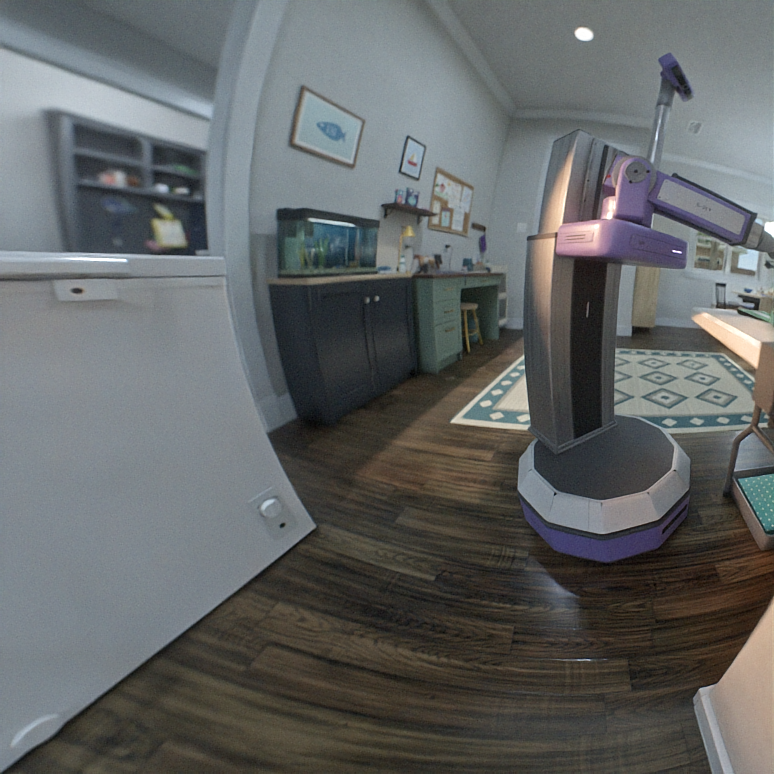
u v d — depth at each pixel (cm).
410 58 67.5
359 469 48.5
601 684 27.2
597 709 21.7
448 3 63.3
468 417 109.6
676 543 73.0
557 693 22.4
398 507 46.5
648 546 63.2
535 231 288.5
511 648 28.0
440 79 103.2
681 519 76.1
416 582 30.2
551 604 42.9
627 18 125.4
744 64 179.6
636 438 90.8
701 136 332.1
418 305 128.9
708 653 38.7
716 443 137.4
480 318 239.1
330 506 29.9
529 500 57.7
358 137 60.1
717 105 253.1
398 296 107.1
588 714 20.2
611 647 36.5
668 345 334.5
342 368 64.4
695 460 120.5
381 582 24.2
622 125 288.7
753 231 76.7
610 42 151.2
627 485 66.9
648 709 23.9
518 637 31.2
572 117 264.9
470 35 100.3
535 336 70.7
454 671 17.5
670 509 68.8
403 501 49.6
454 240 200.5
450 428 96.5
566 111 256.1
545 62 162.9
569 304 70.7
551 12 105.1
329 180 52.3
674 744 17.6
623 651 36.2
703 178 430.0
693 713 24.1
